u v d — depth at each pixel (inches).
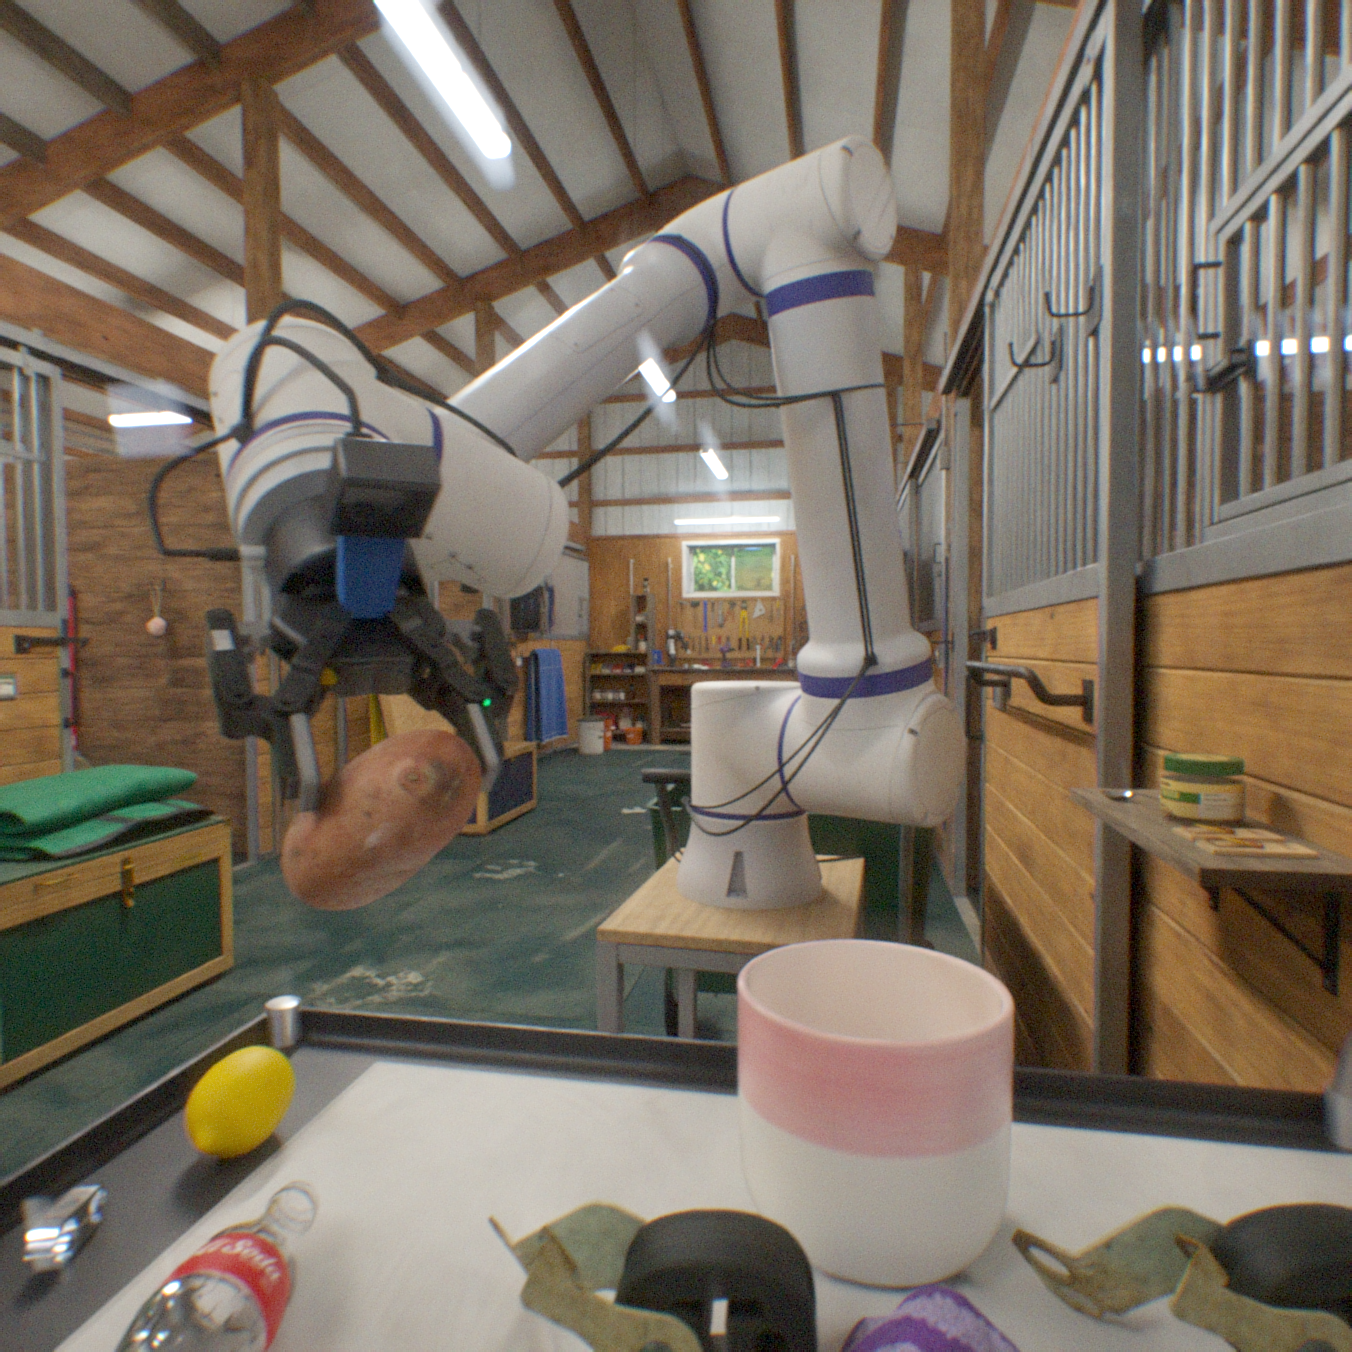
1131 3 57.47
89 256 235.99
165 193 225.04
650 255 36.45
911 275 277.53
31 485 134.04
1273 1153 20.34
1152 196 60.04
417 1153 20.49
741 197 36.64
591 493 433.49
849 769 39.64
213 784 194.14
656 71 239.10
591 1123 21.74
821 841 72.70
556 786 284.17
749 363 416.36
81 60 180.19
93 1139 20.21
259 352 16.94
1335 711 36.99
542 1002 111.30
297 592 16.65
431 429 21.83
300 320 21.08
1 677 125.25
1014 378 92.60
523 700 333.44
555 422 31.86
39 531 132.01
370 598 16.28
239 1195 18.94
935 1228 15.51
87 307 143.98
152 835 109.03
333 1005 110.64
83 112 194.00
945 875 167.93
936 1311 13.11
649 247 36.59
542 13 208.06
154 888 107.82
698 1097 22.98
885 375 398.50
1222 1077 47.76
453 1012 108.36
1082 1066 65.13
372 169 240.91
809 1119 15.89
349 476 14.00
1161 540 58.09
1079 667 66.44
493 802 213.47
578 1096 23.05
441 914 148.23
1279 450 43.37
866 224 34.76
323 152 225.52
